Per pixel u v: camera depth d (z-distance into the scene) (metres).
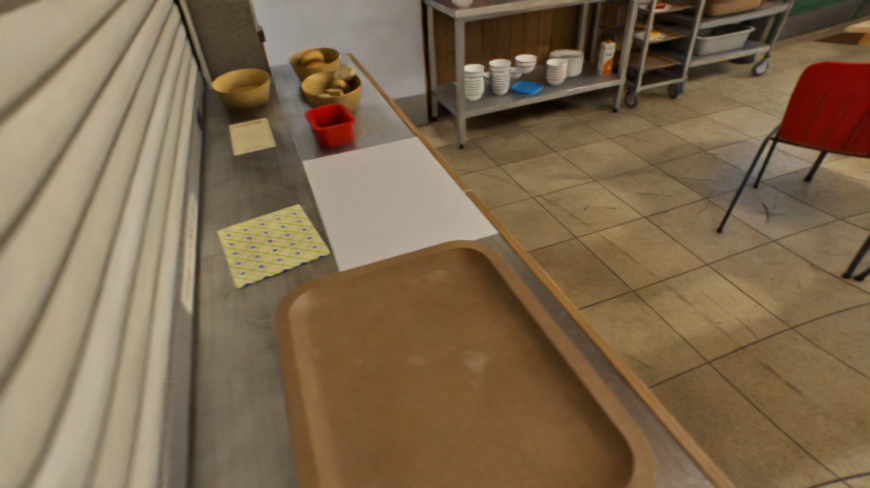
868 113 1.720
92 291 0.431
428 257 0.762
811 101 1.797
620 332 1.792
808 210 2.322
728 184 2.553
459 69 2.779
